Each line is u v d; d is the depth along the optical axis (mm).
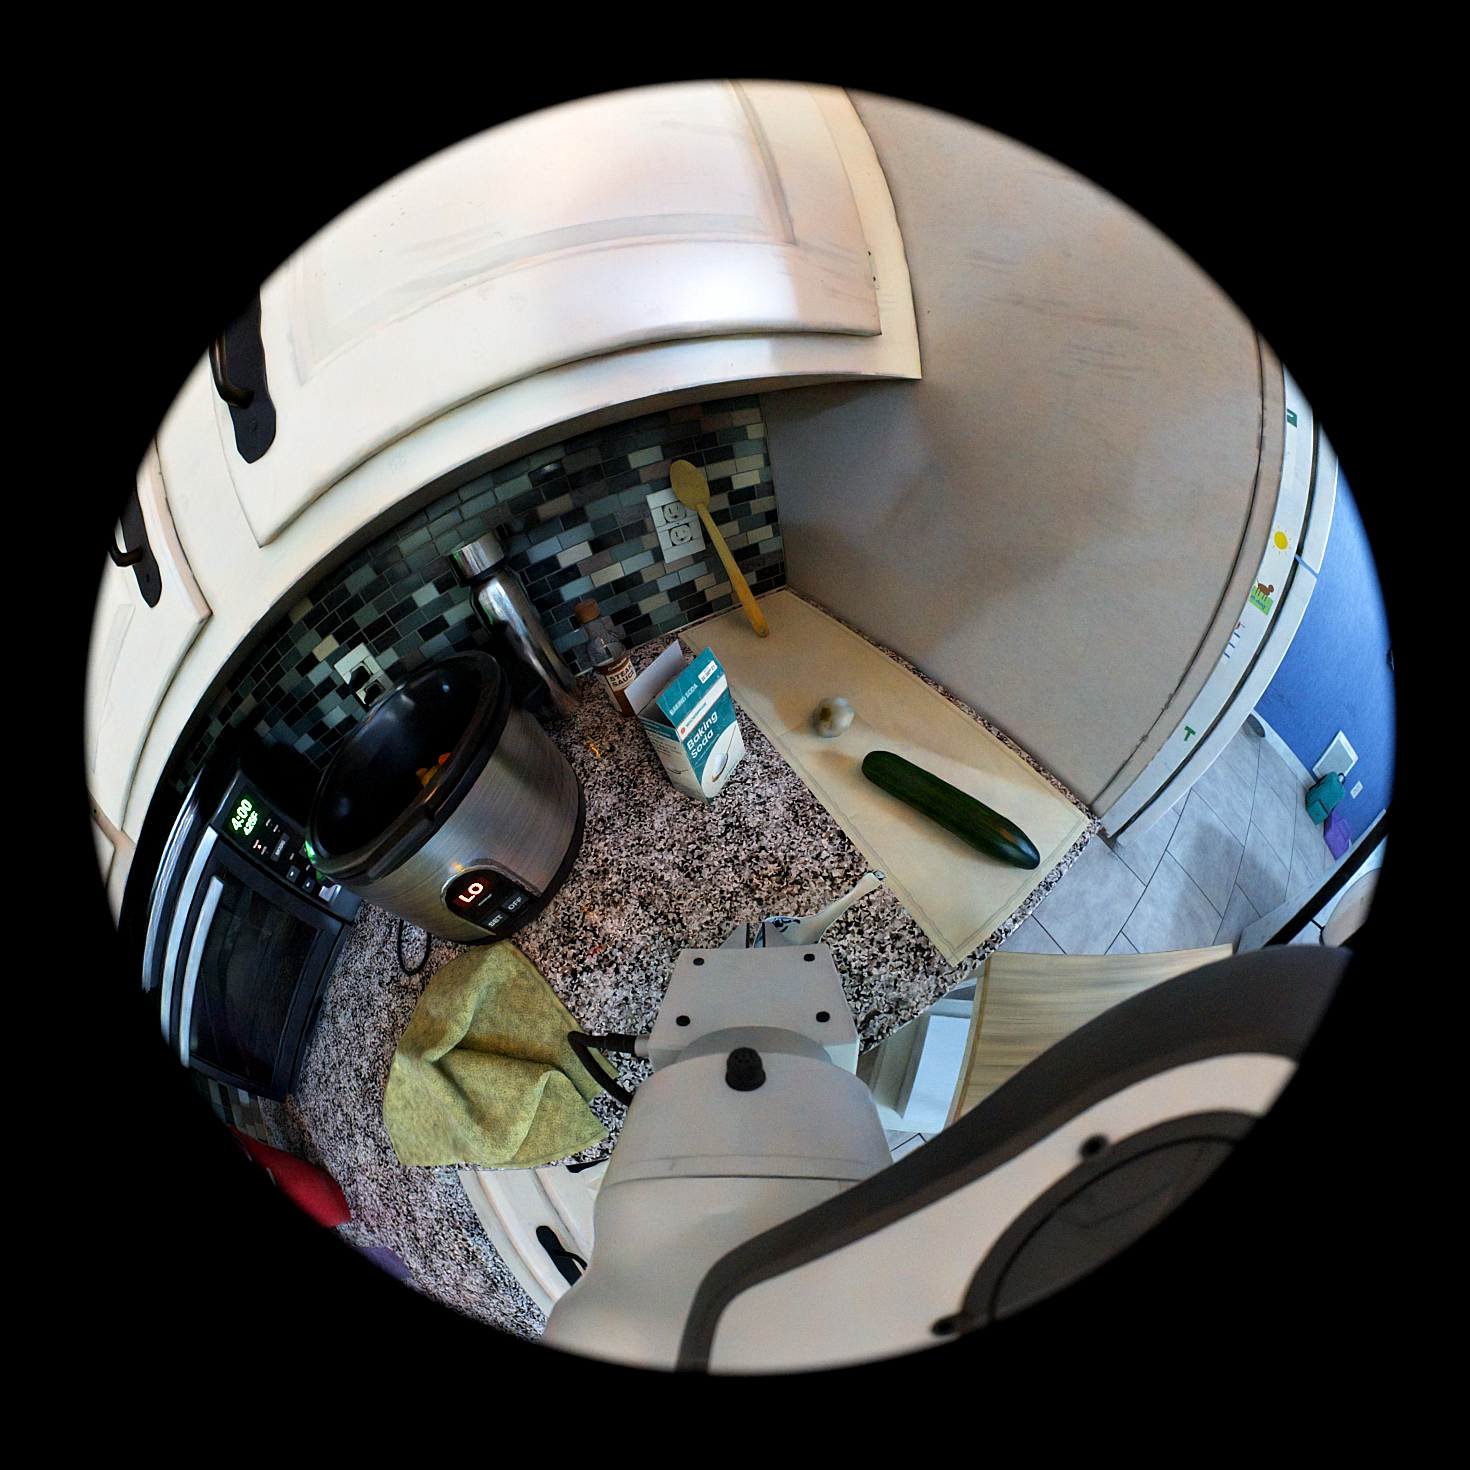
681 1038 123
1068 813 297
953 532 322
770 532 613
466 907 241
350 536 140
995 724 392
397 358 82
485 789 249
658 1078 86
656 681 338
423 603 412
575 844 356
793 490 522
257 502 72
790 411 418
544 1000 263
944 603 385
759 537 611
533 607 437
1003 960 321
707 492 489
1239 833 698
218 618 88
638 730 489
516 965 287
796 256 123
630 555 532
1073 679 271
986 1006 292
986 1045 262
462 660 341
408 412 108
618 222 77
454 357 102
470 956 280
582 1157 162
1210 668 137
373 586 354
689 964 182
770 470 538
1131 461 130
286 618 283
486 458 190
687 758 335
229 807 159
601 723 513
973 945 246
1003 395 186
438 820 211
